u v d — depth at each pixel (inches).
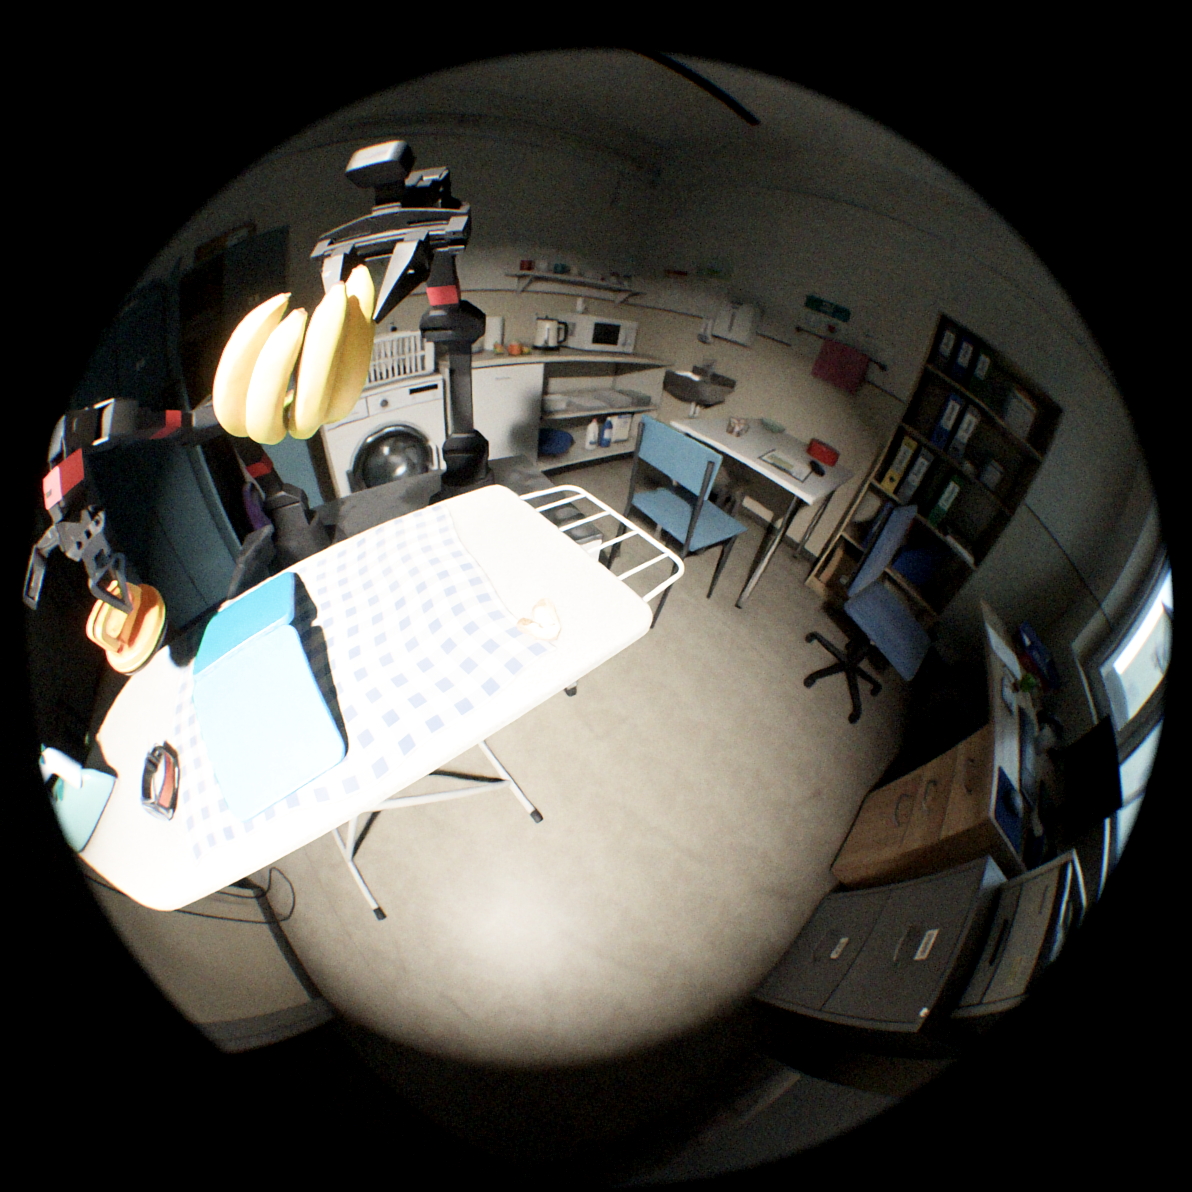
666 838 39.16
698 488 42.98
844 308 44.44
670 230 57.96
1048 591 31.46
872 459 60.56
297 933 20.10
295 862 26.77
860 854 31.68
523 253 54.76
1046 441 18.36
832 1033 12.19
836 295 43.61
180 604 36.85
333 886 26.76
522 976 25.19
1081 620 20.21
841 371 52.95
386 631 13.48
